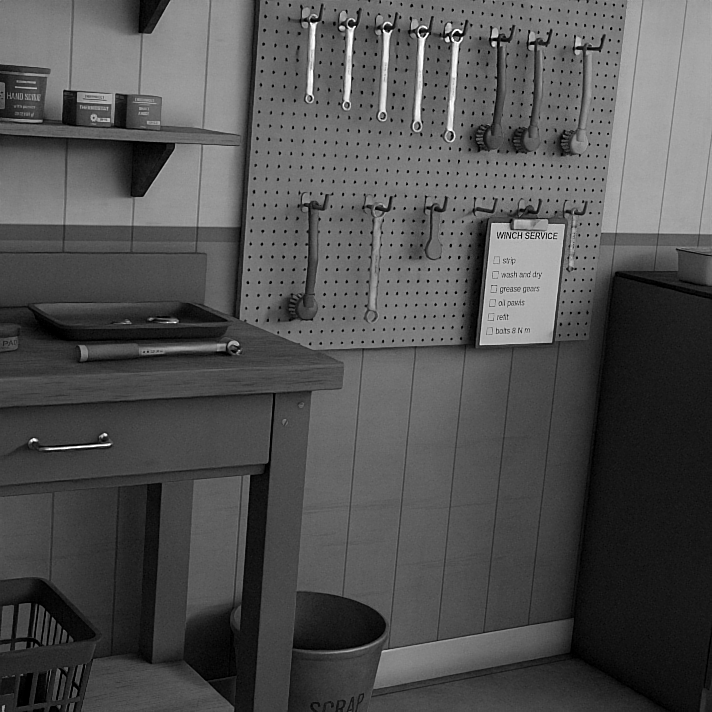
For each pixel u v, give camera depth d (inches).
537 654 135.28
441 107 115.75
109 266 103.34
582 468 133.58
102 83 101.18
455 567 127.95
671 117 130.17
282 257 111.87
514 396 127.35
